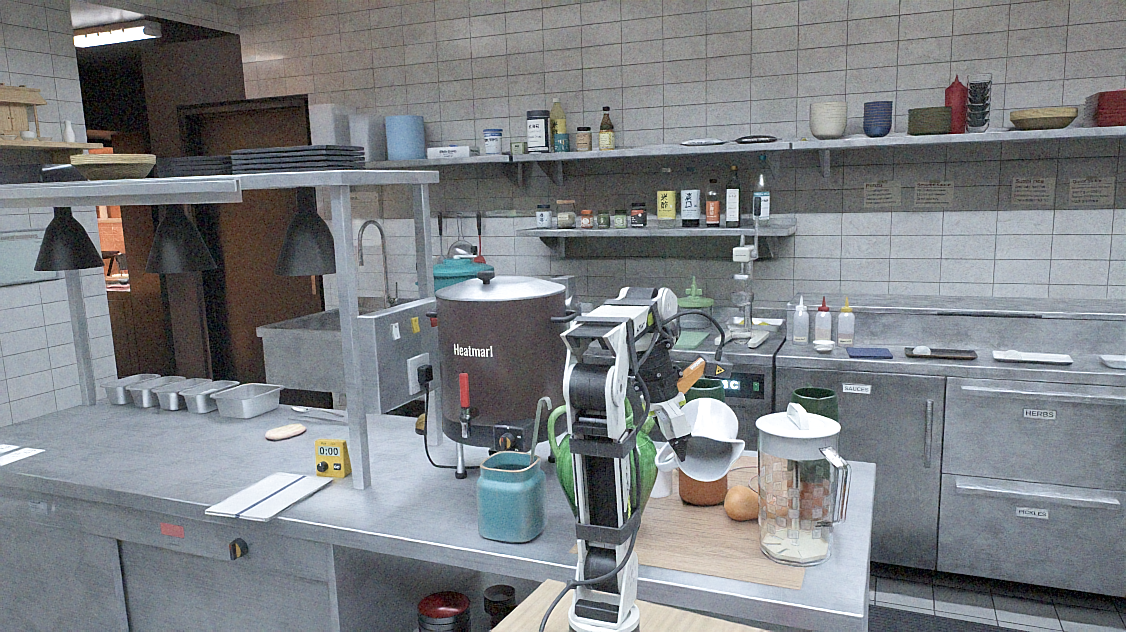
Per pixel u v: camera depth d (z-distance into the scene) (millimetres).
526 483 1467
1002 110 3169
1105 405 2590
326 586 1670
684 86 3634
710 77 3583
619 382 965
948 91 3131
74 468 1965
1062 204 3144
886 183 3375
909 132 3149
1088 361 2739
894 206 3380
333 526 1581
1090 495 2650
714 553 1413
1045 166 3145
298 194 1884
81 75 5562
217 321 5084
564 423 1791
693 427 1235
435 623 1681
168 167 1958
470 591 2064
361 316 1715
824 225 3501
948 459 2802
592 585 1041
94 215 3767
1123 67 2995
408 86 4184
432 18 4064
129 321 6422
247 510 1651
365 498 1717
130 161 2064
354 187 4409
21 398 3483
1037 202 3175
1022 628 2735
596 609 1019
